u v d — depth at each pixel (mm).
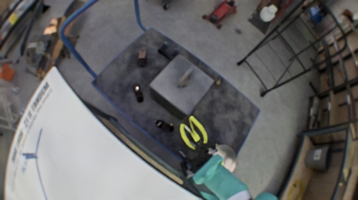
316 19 2519
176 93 564
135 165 338
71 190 271
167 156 1203
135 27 1468
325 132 1043
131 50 738
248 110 784
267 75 1668
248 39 1771
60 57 1158
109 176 315
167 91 559
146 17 1536
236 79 1537
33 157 235
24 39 713
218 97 765
